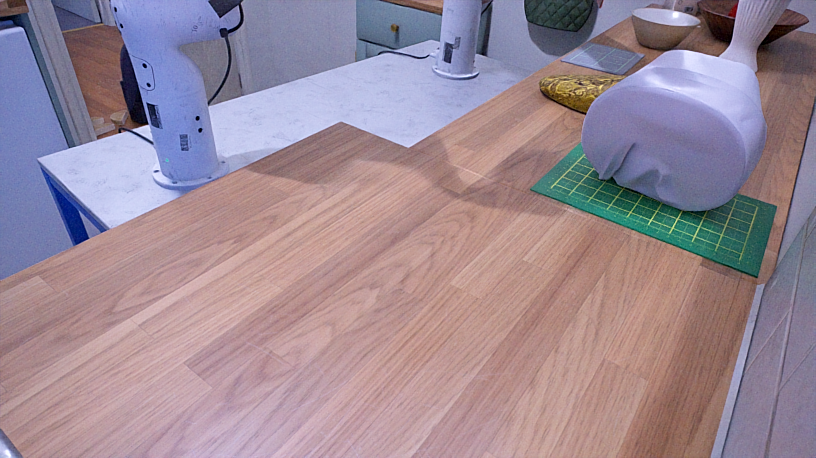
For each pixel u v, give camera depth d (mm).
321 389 418
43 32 1885
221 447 375
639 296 527
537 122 855
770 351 392
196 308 483
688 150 595
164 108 788
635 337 481
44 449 367
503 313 498
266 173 682
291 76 2791
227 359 438
